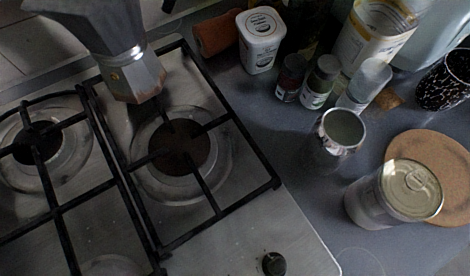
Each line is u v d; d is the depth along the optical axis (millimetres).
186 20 564
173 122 428
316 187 423
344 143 412
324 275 364
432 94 436
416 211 305
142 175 414
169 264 365
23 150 402
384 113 481
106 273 357
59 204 395
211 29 474
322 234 394
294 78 417
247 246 377
